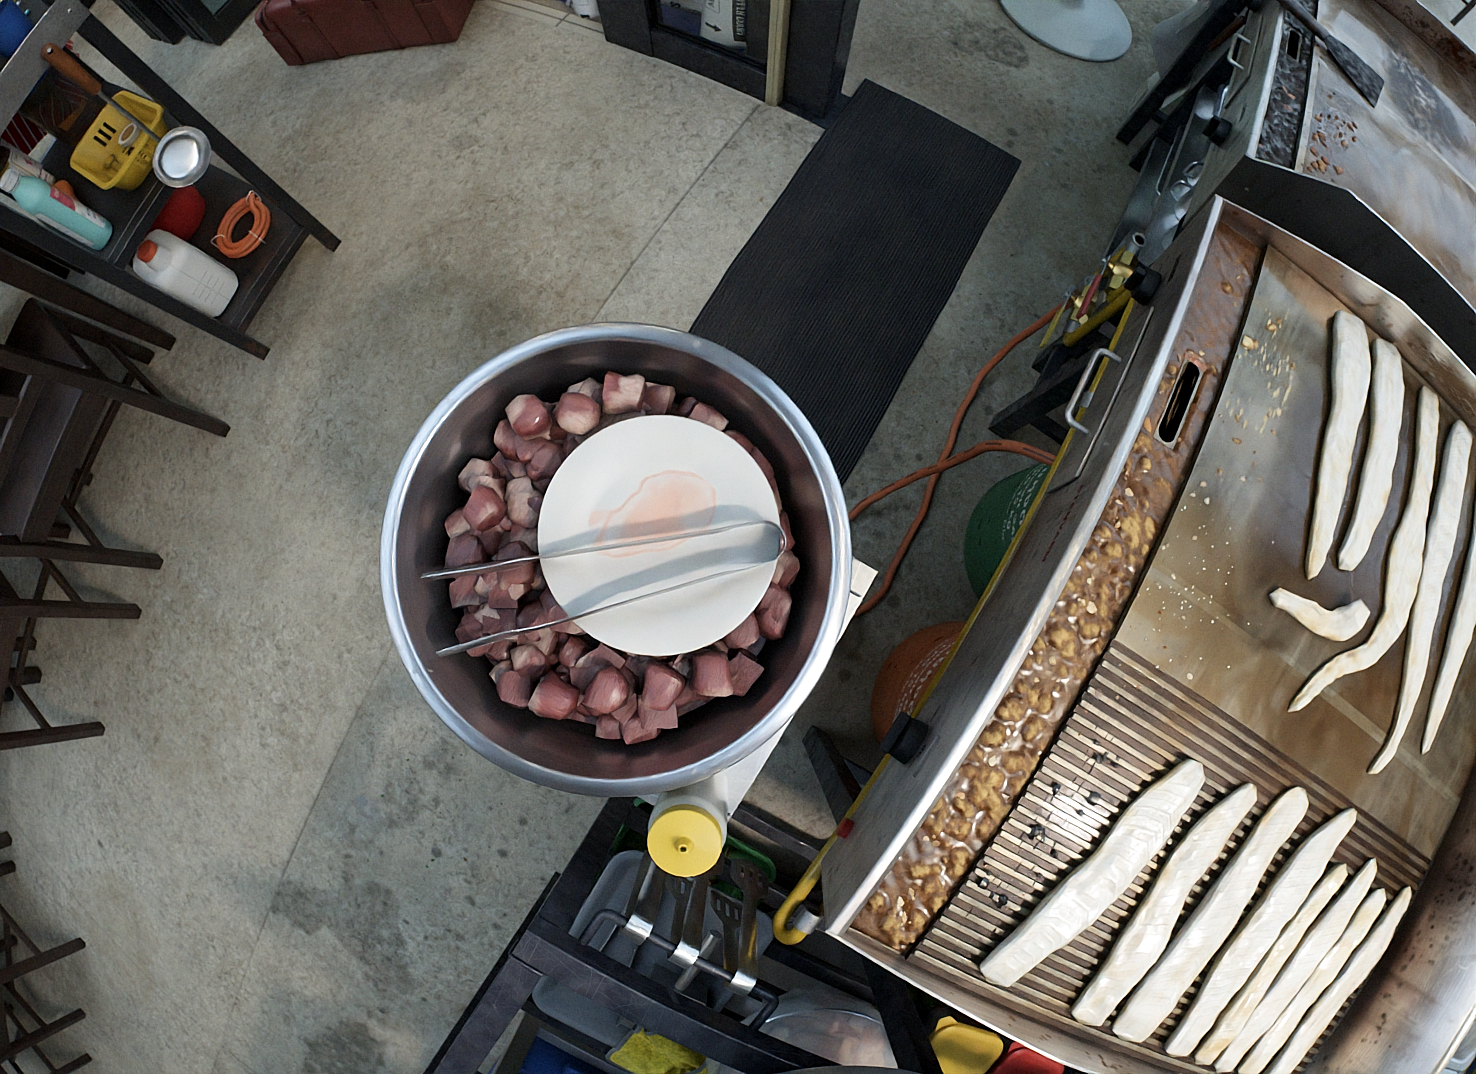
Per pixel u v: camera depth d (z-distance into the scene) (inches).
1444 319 20.19
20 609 36.62
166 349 53.08
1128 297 28.78
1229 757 18.98
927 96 55.26
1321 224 22.14
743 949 21.83
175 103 29.30
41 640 51.64
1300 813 17.91
